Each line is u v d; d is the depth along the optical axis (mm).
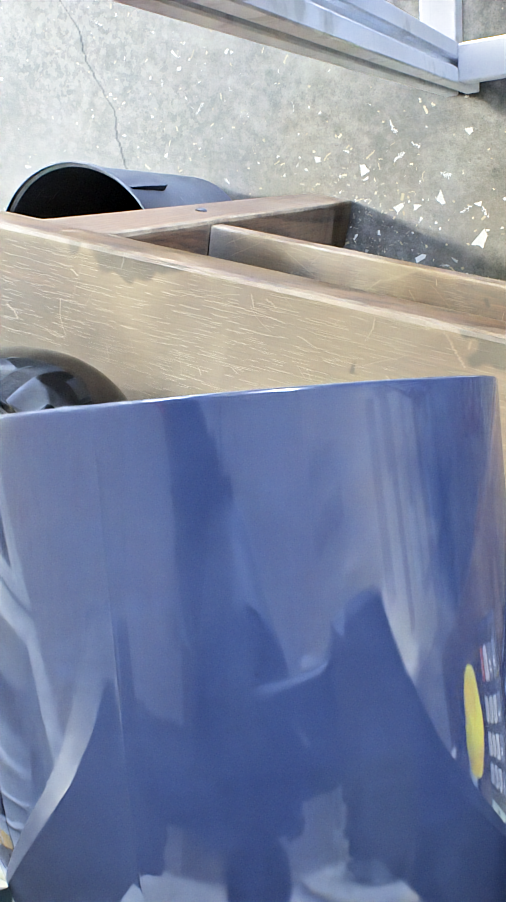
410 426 81
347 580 78
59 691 81
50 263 367
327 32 502
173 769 78
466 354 297
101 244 354
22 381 320
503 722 92
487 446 92
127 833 80
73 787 82
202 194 1054
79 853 83
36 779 84
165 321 350
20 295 381
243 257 714
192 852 78
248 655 77
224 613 76
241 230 712
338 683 78
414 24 674
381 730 80
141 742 78
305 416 76
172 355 354
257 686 77
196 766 77
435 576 83
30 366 327
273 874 78
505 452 303
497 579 92
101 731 80
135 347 361
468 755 86
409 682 81
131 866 80
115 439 77
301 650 77
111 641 78
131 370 366
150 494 76
